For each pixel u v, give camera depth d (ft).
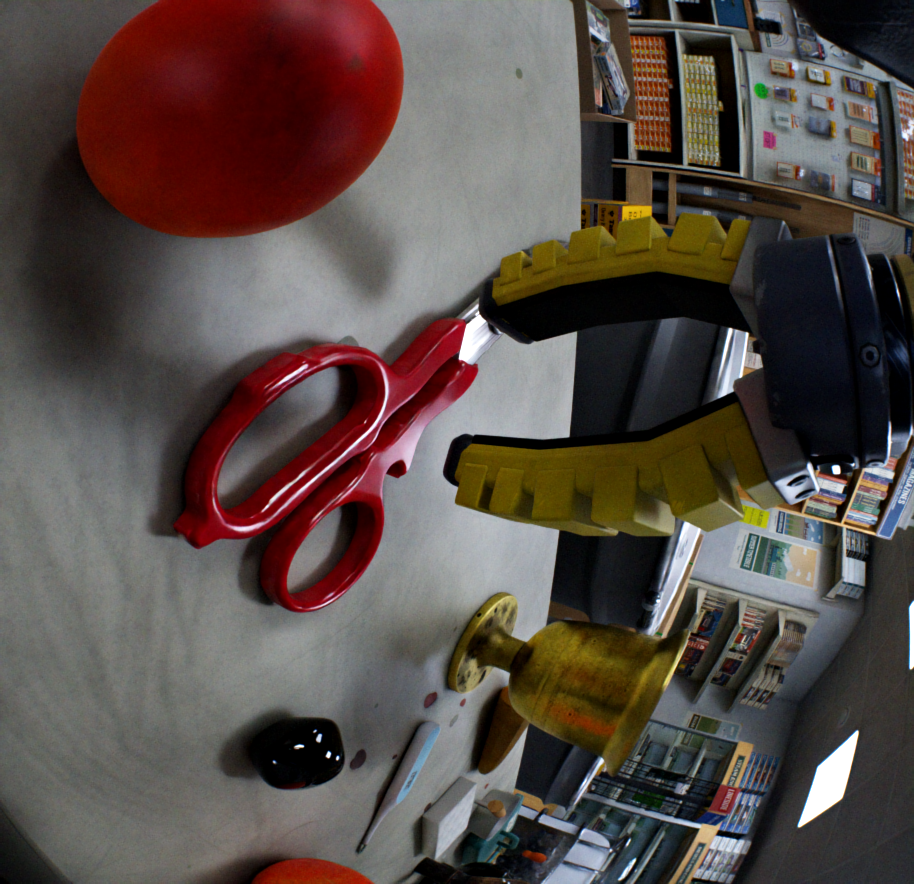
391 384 0.514
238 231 0.258
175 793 0.405
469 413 0.724
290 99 0.186
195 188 0.206
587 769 3.819
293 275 0.421
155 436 0.351
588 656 0.819
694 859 7.519
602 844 5.598
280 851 0.589
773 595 11.753
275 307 0.415
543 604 1.292
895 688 6.226
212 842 0.457
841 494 8.757
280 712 0.537
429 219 0.546
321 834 0.683
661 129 7.622
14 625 0.259
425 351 0.556
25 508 0.266
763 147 7.415
